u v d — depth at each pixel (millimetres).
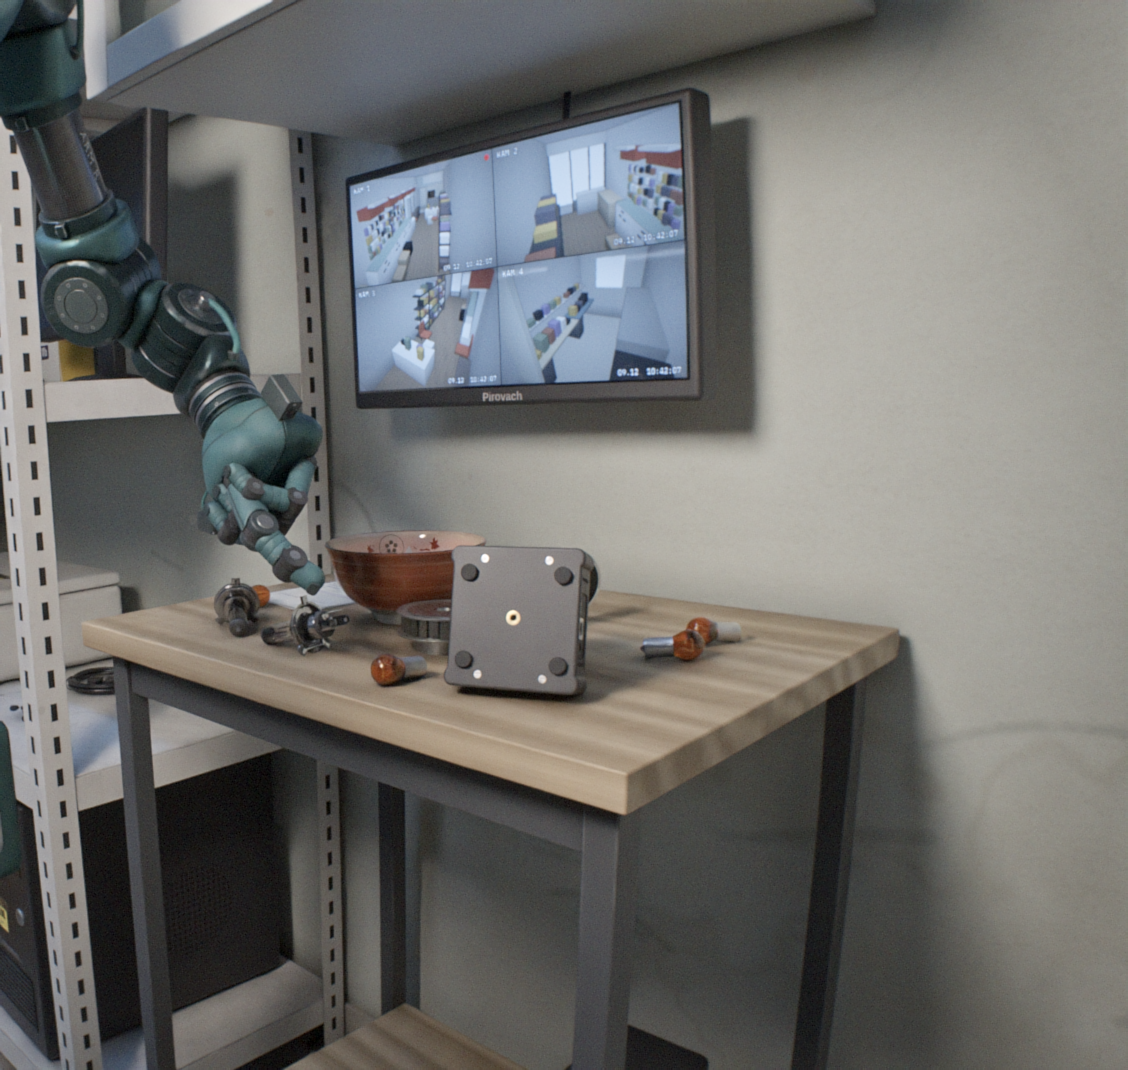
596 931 582
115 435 1778
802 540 856
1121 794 669
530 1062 1186
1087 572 675
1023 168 672
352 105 996
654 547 979
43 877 1161
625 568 1009
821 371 822
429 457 1205
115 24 898
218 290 1489
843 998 862
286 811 1523
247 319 1444
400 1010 1281
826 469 830
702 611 890
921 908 799
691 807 977
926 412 757
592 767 547
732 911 950
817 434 833
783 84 807
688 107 780
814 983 825
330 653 829
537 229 917
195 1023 1376
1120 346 640
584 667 671
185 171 1514
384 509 1277
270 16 745
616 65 876
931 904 792
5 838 478
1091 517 669
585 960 591
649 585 988
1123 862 671
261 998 1429
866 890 838
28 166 791
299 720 796
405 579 866
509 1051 1212
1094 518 668
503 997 1211
